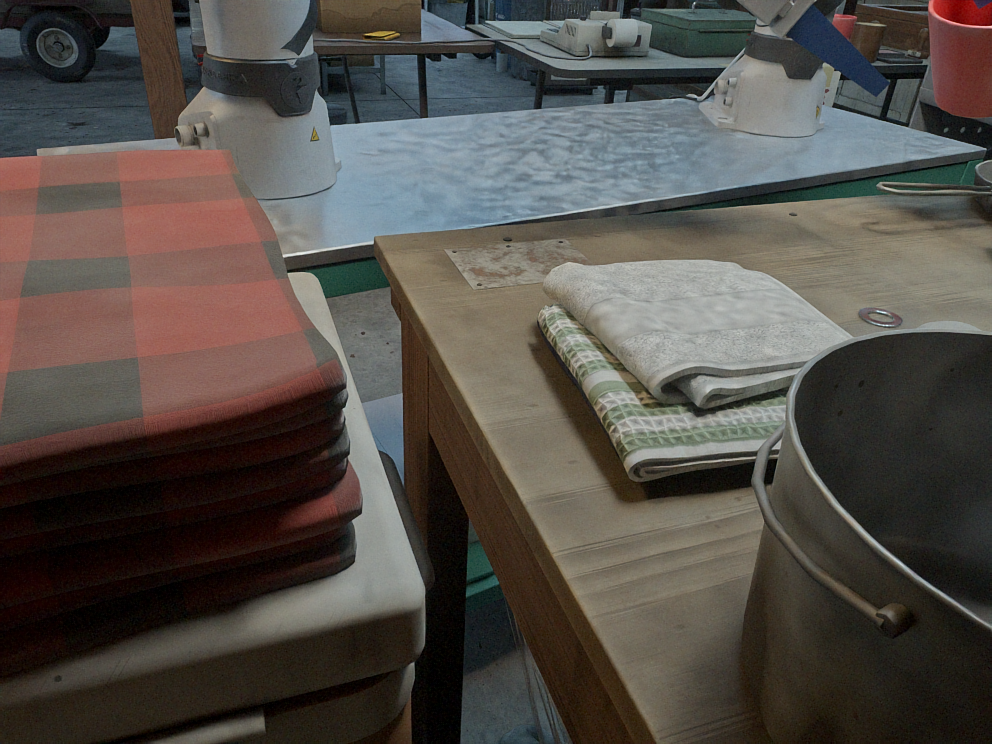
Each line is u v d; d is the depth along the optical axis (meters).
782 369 0.407
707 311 0.455
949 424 0.313
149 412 0.272
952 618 0.176
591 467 0.390
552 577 0.339
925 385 0.305
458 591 0.700
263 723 0.331
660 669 0.287
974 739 0.183
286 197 0.833
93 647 0.302
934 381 0.304
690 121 1.249
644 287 0.480
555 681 0.384
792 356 0.412
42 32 4.573
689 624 0.306
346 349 2.070
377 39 1.977
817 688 0.224
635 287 0.479
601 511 0.361
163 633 0.310
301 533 0.320
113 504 0.289
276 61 0.776
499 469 0.393
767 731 0.267
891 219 0.750
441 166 0.966
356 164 0.956
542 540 0.345
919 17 2.234
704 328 0.436
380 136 1.078
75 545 0.299
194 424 0.274
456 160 0.992
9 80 4.736
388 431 1.216
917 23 2.243
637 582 0.324
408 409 0.657
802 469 0.222
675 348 0.403
